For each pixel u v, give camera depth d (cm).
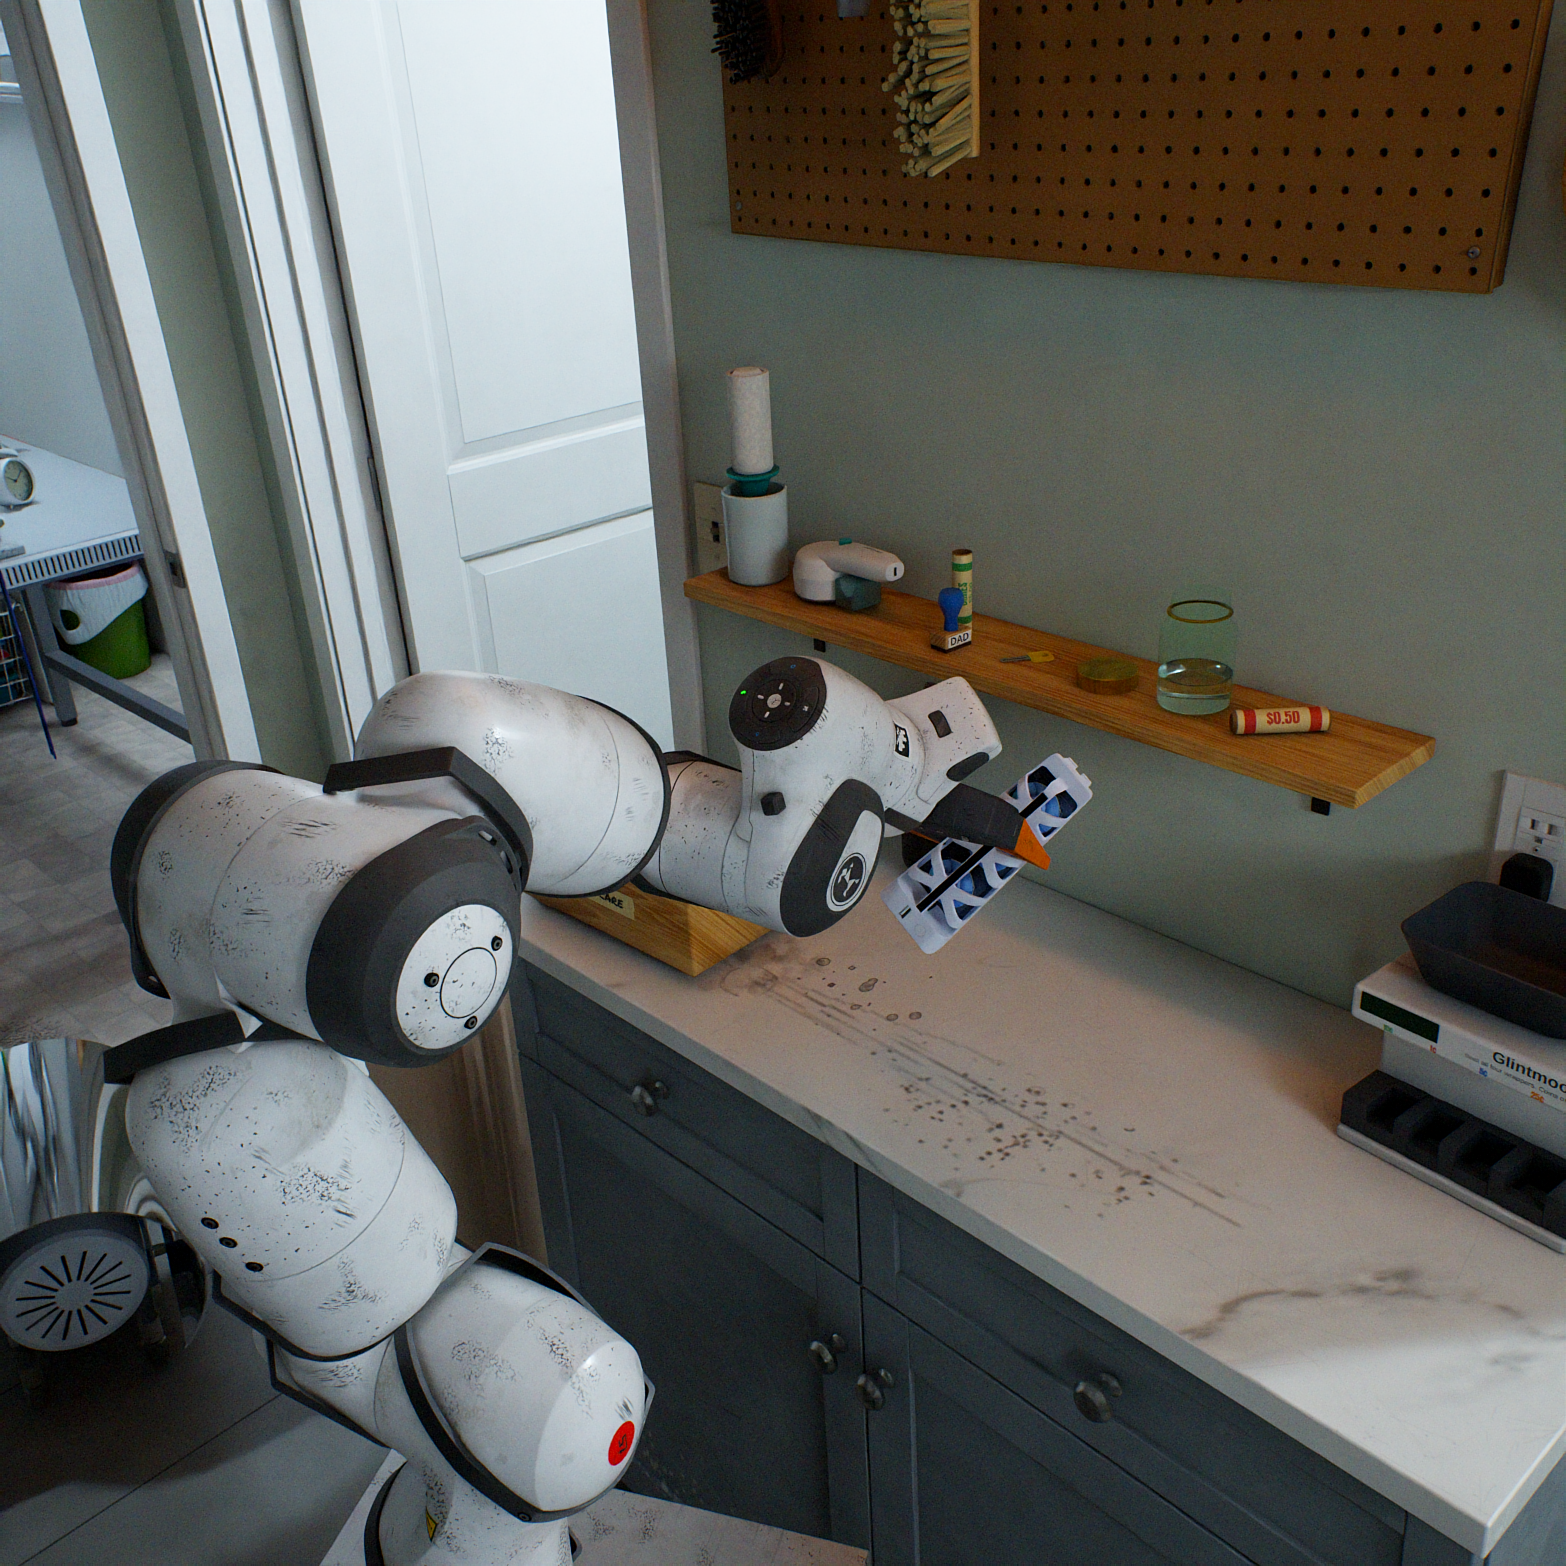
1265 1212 128.7
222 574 277.4
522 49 264.7
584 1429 87.2
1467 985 124.4
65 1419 237.0
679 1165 168.2
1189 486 144.1
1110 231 138.6
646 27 173.0
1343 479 133.6
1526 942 130.1
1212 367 138.6
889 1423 155.4
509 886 74.9
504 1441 87.0
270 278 253.8
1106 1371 129.8
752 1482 182.0
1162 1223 128.1
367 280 259.9
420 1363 90.0
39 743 449.8
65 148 244.3
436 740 78.1
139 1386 241.1
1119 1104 141.2
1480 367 122.9
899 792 111.9
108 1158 226.5
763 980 161.4
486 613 293.5
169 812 77.6
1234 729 137.3
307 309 258.0
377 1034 70.1
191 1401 237.8
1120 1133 137.8
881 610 169.8
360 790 78.0
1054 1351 133.8
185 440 265.3
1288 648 142.6
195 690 284.3
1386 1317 118.8
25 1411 239.0
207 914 73.7
